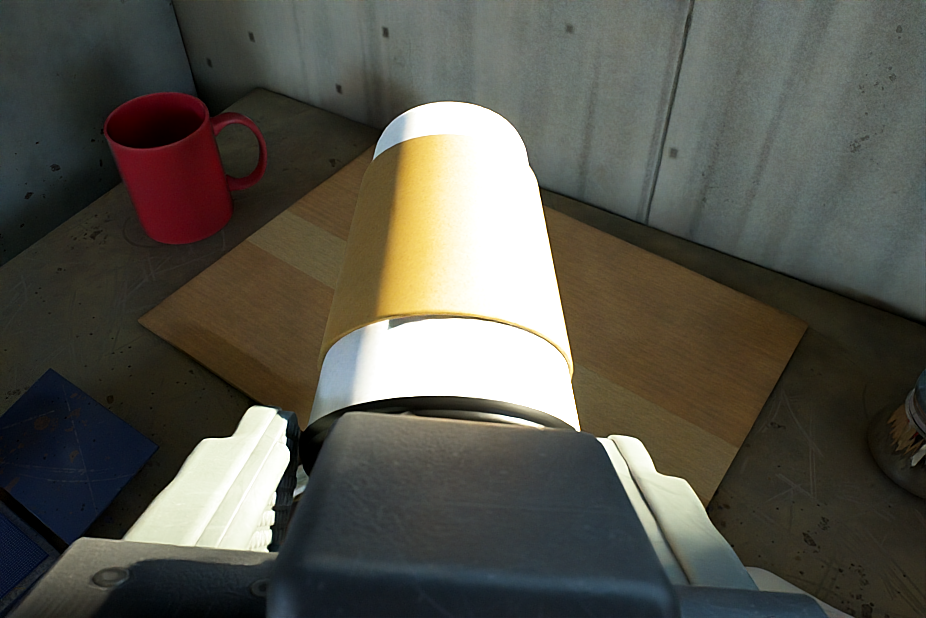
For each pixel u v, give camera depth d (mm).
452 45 676
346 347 175
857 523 493
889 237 580
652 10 564
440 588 58
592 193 700
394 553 60
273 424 167
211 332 595
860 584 466
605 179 683
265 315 607
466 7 644
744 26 537
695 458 520
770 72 548
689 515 143
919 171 538
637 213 688
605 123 646
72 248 666
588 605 58
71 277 642
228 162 748
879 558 477
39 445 508
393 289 174
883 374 574
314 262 648
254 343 588
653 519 141
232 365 574
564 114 662
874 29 497
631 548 65
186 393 562
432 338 165
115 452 499
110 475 490
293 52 785
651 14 567
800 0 508
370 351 168
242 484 139
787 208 609
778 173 594
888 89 515
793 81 544
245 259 650
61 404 523
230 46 828
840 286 628
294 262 648
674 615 59
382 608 57
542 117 675
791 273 645
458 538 64
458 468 77
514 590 58
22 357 585
